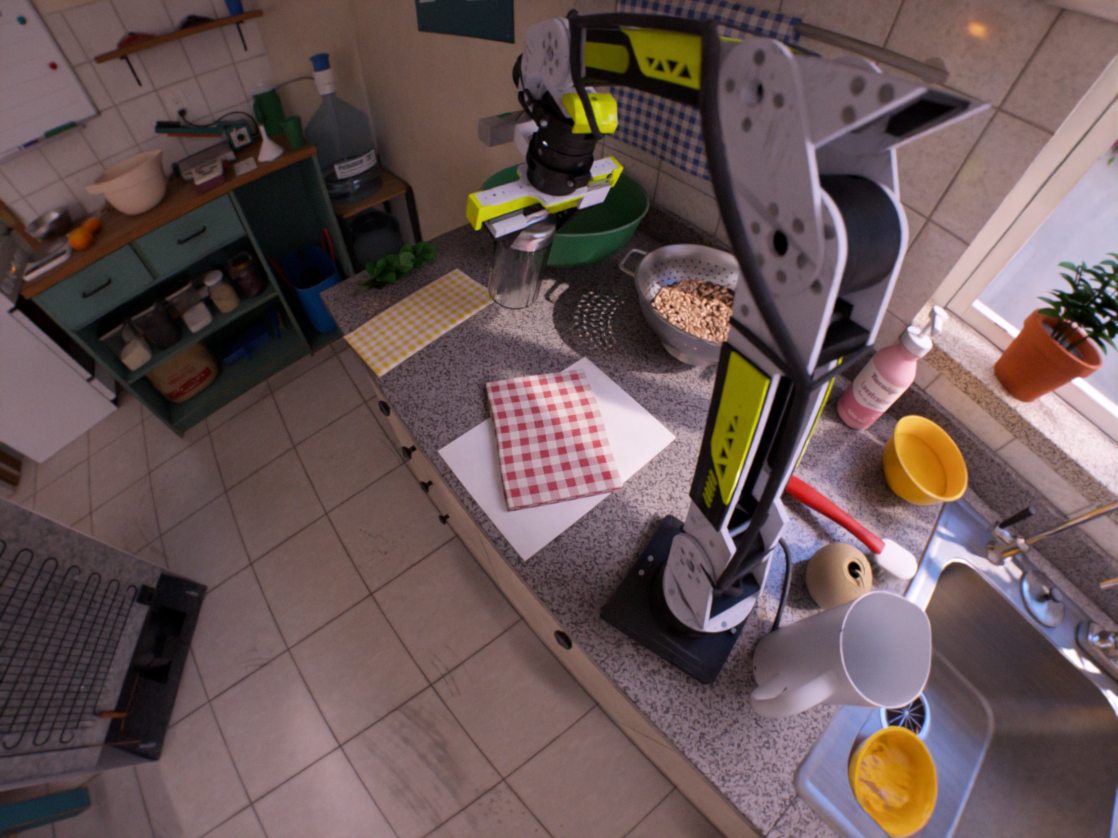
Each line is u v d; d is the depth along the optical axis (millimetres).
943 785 404
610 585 445
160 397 1483
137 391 1289
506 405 566
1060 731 349
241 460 1504
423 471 1034
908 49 324
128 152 1053
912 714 470
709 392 600
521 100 380
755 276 131
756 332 194
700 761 332
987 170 328
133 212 981
